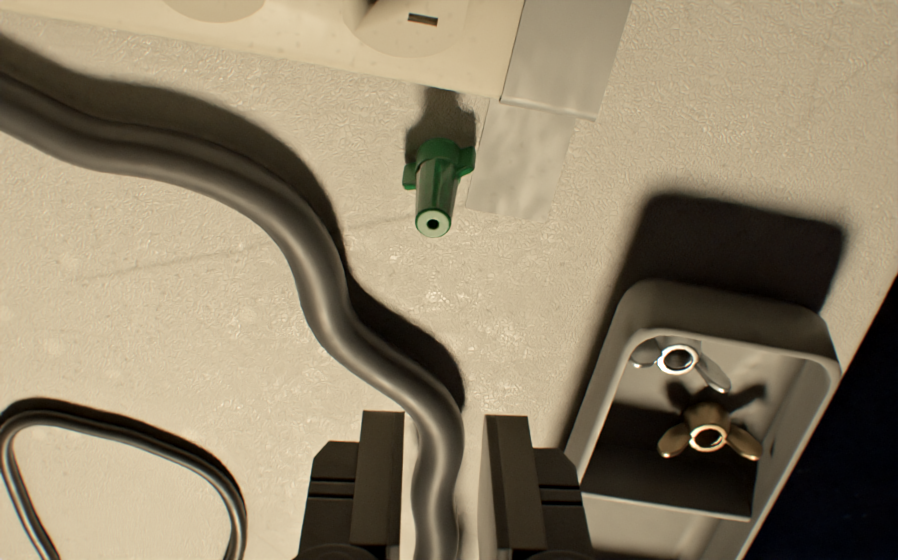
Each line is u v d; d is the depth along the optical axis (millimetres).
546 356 360
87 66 305
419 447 369
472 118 309
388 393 352
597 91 271
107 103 311
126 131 305
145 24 267
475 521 409
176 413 384
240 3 260
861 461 1422
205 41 271
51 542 431
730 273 336
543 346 357
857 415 1373
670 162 314
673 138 310
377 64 271
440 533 376
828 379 322
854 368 1327
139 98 310
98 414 386
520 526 149
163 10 264
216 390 376
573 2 258
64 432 393
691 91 301
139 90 308
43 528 426
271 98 308
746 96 301
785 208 321
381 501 153
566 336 354
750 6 285
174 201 330
